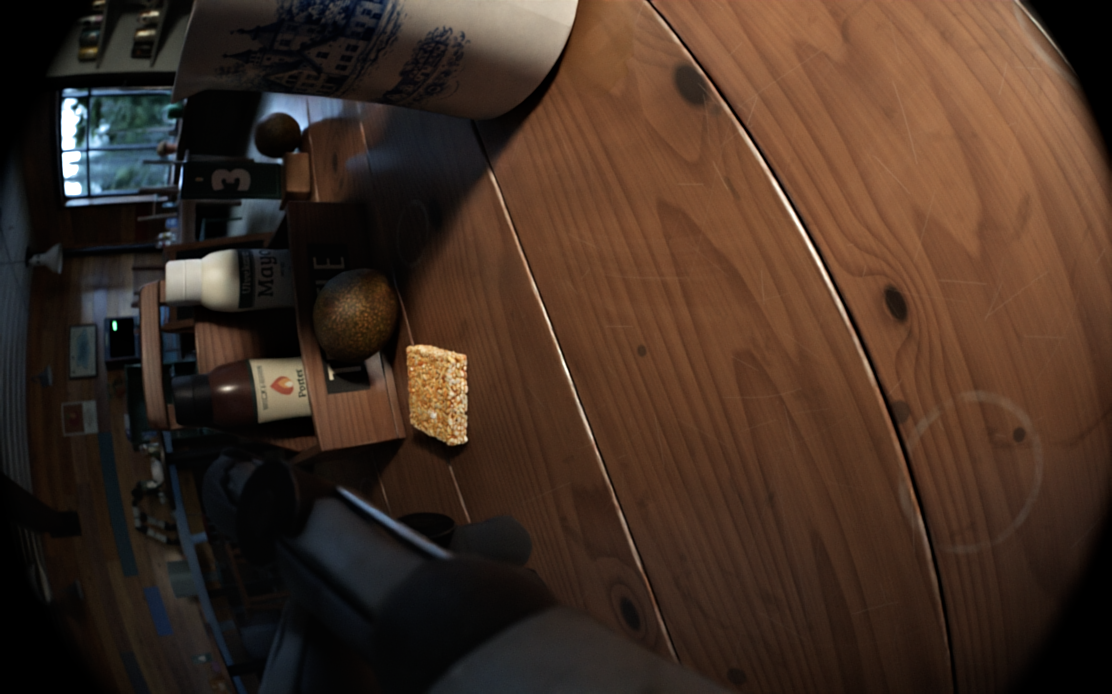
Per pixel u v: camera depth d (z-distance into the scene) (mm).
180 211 3752
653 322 267
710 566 248
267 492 64
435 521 107
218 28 168
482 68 271
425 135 417
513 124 334
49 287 4455
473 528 107
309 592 54
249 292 425
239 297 420
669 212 255
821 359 204
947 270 160
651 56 251
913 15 148
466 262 381
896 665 169
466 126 373
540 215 321
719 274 238
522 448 349
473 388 385
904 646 168
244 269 421
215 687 2180
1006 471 142
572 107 295
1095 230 106
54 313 4435
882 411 184
